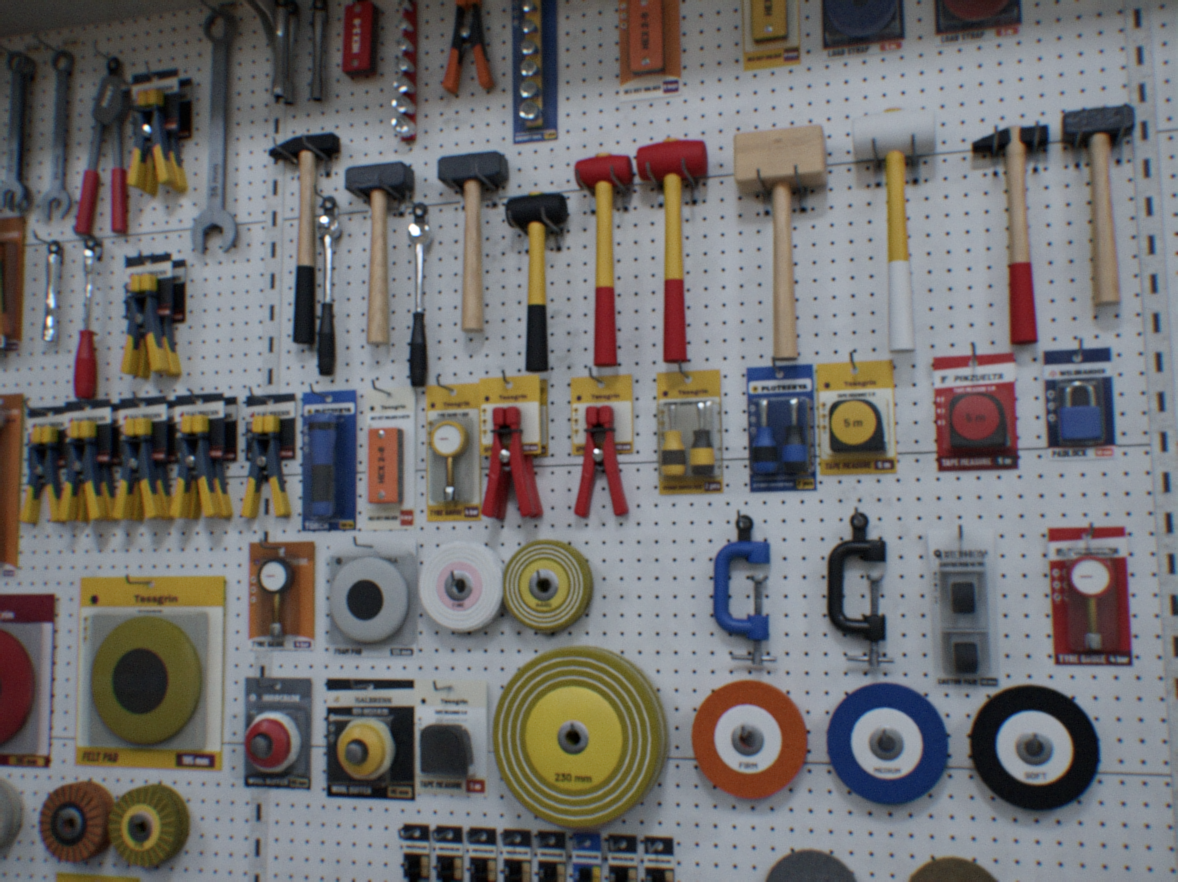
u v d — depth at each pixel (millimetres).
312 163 1904
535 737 1654
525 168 1830
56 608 1973
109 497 1942
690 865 1644
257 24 1994
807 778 1614
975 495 1596
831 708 1616
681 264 1702
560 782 1637
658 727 1615
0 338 2016
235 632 1877
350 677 1815
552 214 1755
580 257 1789
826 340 1674
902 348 1590
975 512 1593
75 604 1964
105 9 2032
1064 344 1587
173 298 1972
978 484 1596
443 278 1847
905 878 1566
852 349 1662
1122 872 1497
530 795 1649
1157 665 1513
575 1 1839
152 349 1909
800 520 1656
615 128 1797
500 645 1755
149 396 1970
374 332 1821
